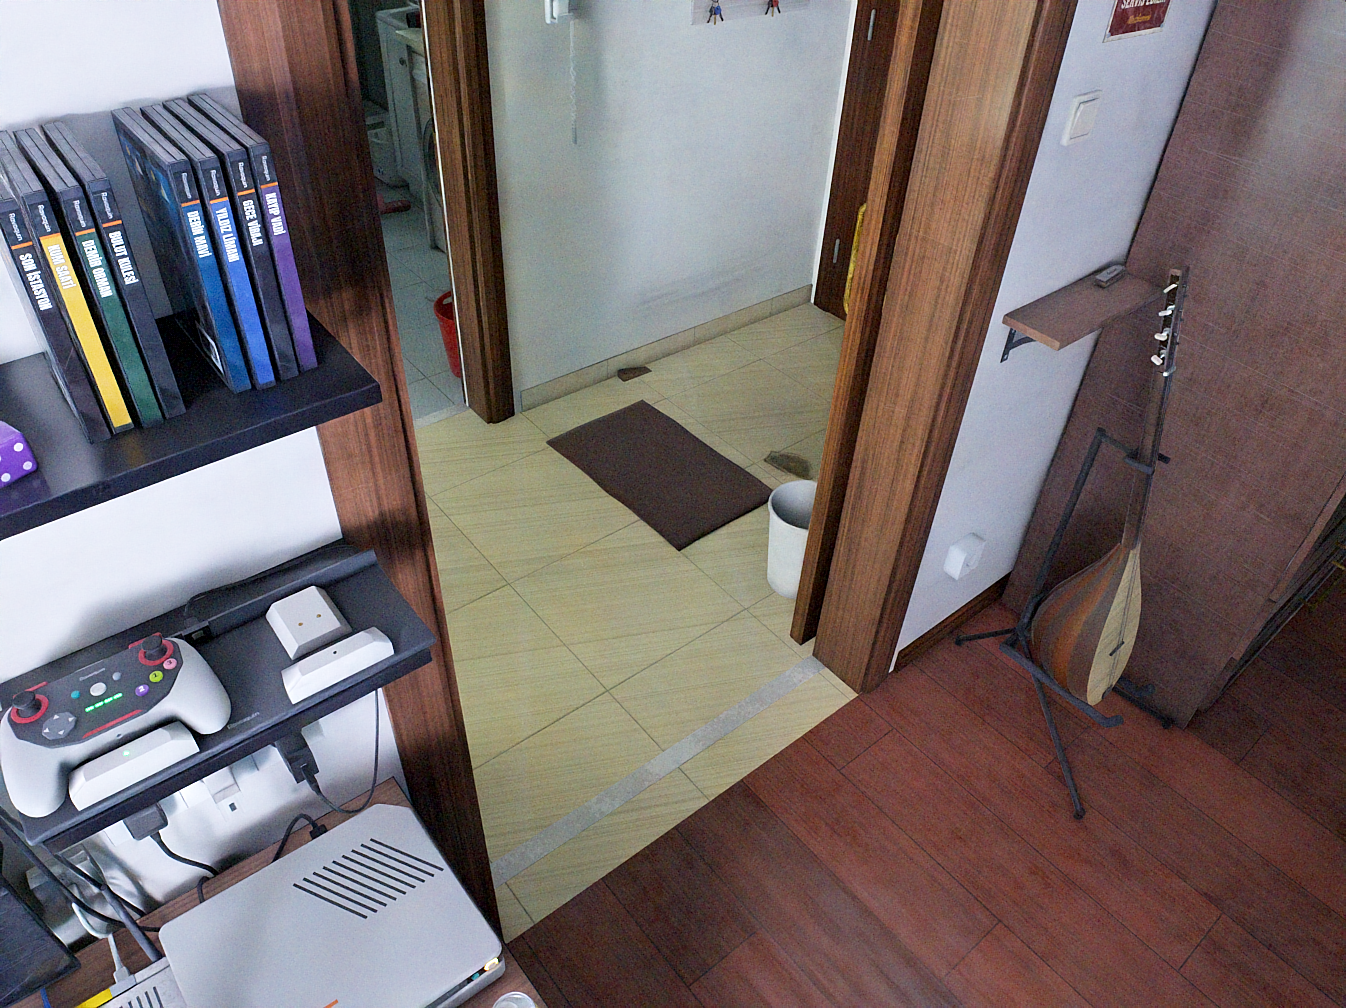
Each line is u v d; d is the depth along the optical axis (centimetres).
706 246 328.3
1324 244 159.3
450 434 301.5
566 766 207.9
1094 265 185.7
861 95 321.5
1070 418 214.8
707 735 216.0
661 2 263.7
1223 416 185.9
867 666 220.9
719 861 191.9
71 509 58.6
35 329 62.3
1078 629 197.2
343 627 86.9
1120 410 203.8
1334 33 145.7
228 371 65.7
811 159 339.2
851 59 318.9
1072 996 172.7
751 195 329.2
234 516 89.7
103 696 75.7
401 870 106.3
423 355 337.8
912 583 209.1
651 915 182.3
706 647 236.9
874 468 191.9
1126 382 200.1
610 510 276.1
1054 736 209.9
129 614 87.7
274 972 96.5
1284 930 183.6
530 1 238.5
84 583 83.0
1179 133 171.5
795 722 220.1
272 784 112.5
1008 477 215.6
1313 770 214.4
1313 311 164.9
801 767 210.4
